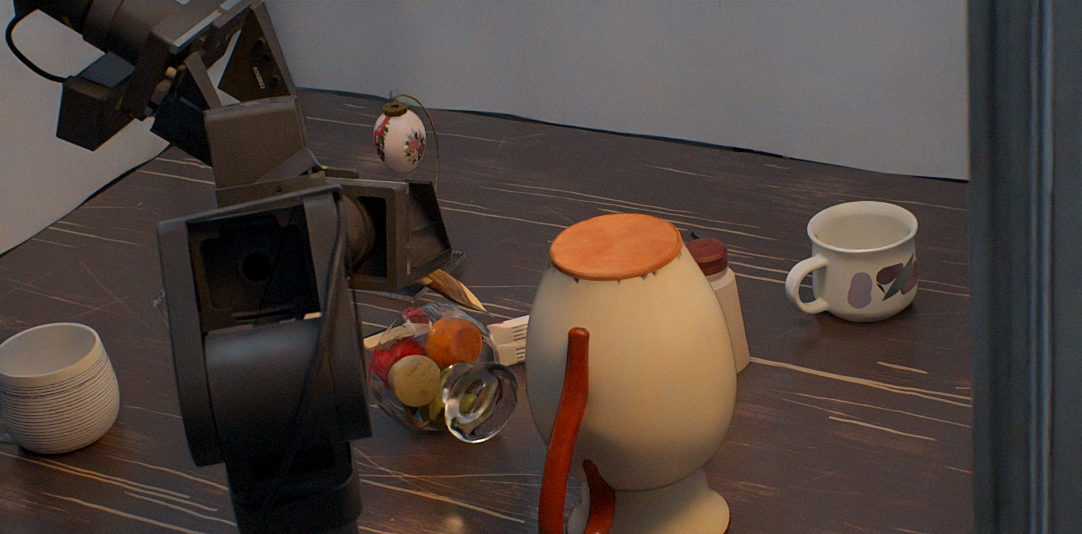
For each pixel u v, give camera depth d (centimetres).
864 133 200.4
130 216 211.8
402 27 224.0
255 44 152.2
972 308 67.7
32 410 169.2
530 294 187.8
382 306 189.0
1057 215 64.7
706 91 208.6
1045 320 68.4
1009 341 67.6
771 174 203.7
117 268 201.8
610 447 142.6
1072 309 67.6
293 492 101.2
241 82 154.1
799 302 174.9
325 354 98.5
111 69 150.2
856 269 173.4
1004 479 70.9
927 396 165.7
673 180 204.9
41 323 193.6
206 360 98.5
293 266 104.0
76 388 169.5
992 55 63.3
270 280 103.8
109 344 188.5
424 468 164.8
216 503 163.7
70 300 197.0
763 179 202.9
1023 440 69.2
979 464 70.6
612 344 139.8
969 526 150.0
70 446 171.5
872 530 150.9
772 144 207.2
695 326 141.4
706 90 208.5
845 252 172.7
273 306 103.4
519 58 218.9
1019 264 66.0
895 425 162.6
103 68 150.4
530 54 217.7
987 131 64.4
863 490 155.4
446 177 211.4
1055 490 69.6
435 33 222.3
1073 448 70.3
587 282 139.7
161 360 184.9
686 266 141.9
